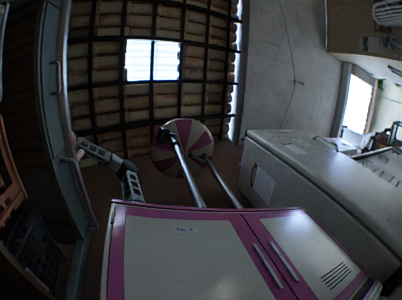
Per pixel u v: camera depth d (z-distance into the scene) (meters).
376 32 1.431
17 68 0.283
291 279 0.291
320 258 0.363
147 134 2.328
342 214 0.597
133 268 0.245
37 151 0.397
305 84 2.859
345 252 0.393
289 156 0.982
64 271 0.696
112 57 1.655
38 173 0.511
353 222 0.531
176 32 1.929
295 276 0.292
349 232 0.542
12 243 0.214
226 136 3.086
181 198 1.550
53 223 0.607
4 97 0.294
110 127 1.875
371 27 1.484
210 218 0.447
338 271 0.311
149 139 2.298
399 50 1.131
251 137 1.384
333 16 2.179
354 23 1.793
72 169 0.555
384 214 0.441
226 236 0.394
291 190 0.958
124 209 0.376
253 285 0.269
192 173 1.693
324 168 0.844
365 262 0.415
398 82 2.154
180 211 0.439
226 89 2.678
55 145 0.439
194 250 0.329
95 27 1.398
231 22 2.255
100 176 1.750
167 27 1.862
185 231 0.374
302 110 3.075
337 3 1.934
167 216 0.406
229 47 2.411
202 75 2.366
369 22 1.475
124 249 0.275
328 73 2.913
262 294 0.249
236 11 2.224
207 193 1.641
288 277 0.297
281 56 2.512
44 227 0.355
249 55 2.266
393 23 0.543
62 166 0.490
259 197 1.301
